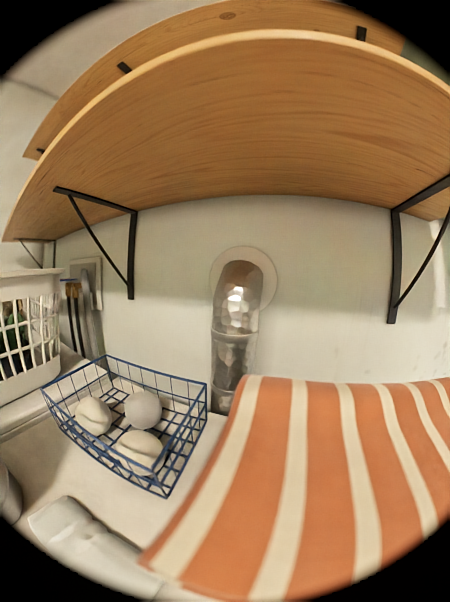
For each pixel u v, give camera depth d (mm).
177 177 251
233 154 188
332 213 285
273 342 349
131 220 411
